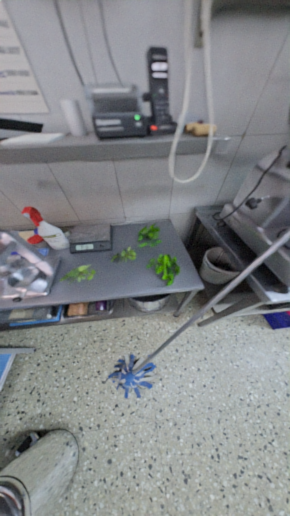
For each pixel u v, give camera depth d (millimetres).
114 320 1181
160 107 376
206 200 826
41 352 1037
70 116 400
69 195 713
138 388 875
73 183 665
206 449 731
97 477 683
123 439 759
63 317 961
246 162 668
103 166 618
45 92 431
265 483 662
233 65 425
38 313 1020
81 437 766
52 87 424
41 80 412
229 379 914
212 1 306
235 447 733
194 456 717
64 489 609
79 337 1099
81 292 572
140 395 861
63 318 956
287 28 383
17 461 565
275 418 797
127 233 830
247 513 615
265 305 839
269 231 488
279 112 528
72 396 876
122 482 672
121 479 678
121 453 728
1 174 603
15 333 1129
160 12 346
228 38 386
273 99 497
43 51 373
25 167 590
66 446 694
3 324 997
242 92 475
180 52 397
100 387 901
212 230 702
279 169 418
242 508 623
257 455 715
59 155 353
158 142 352
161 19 354
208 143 365
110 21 349
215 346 1039
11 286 529
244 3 344
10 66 384
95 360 997
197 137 369
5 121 409
